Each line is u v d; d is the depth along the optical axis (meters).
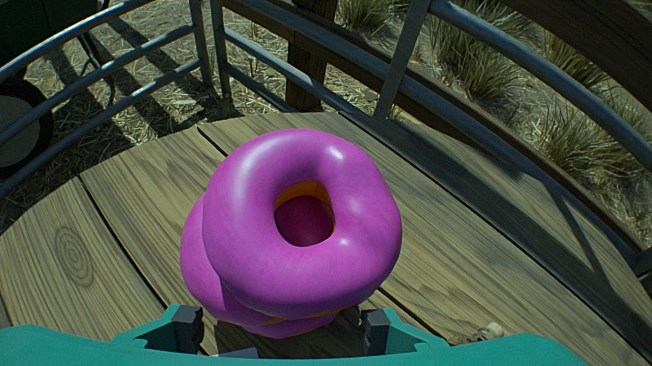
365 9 1.631
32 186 0.857
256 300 0.114
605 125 0.366
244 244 0.120
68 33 0.626
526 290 0.240
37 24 0.715
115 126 1.058
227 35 0.944
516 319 0.224
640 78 0.356
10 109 0.719
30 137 0.837
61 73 1.211
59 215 0.225
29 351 0.058
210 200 0.133
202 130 0.300
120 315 0.191
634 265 0.426
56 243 0.211
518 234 0.274
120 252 0.218
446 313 0.224
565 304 0.234
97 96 1.141
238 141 0.298
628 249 0.436
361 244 0.133
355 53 0.655
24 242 0.204
